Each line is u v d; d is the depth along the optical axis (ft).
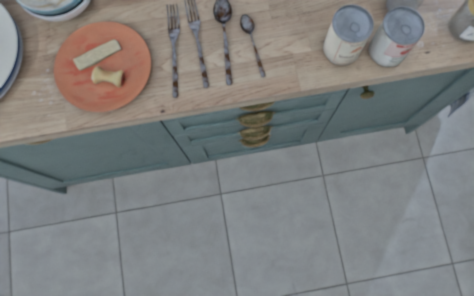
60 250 5.587
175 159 4.948
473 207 5.744
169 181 5.815
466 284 5.503
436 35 3.099
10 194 5.763
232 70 3.026
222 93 2.983
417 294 5.471
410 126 5.788
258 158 5.898
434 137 5.982
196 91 2.986
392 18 2.746
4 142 2.918
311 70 3.028
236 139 4.561
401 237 5.645
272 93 2.985
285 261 5.564
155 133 3.828
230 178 5.828
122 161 4.710
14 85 2.992
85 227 5.660
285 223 5.683
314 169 5.863
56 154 4.006
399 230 5.667
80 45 3.030
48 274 5.513
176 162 5.108
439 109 4.913
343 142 5.958
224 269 5.537
